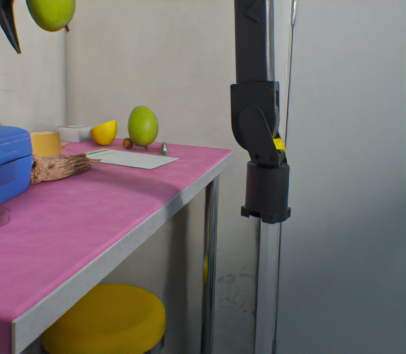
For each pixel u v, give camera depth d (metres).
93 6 1.366
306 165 1.264
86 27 1.380
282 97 1.245
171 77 1.331
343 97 1.218
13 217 0.570
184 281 1.400
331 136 1.238
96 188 0.734
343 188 1.247
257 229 1.320
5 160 0.601
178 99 1.333
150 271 1.425
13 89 1.186
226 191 1.330
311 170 1.262
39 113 1.298
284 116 1.261
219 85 1.297
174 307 1.419
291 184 1.281
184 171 0.910
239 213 1.328
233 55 1.277
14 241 0.492
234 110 0.595
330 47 1.212
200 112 1.321
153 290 1.431
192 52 1.306
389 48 1.177
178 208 0.749
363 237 1.249
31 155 0.688
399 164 1.204
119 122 1.390
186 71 1.317
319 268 1.290
